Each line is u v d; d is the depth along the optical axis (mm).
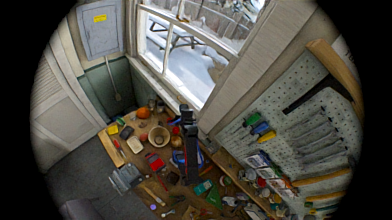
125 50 1011
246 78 404
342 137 223
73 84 727
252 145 553
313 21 166
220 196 806
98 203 1023
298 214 520
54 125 765
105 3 463
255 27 344
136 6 623
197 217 600
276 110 380
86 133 1273
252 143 519
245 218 746
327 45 85
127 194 1237
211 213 709
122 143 791
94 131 1390
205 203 749
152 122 965
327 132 264
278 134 419
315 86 244
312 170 356
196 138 486
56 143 875
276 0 204
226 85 484
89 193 1037
